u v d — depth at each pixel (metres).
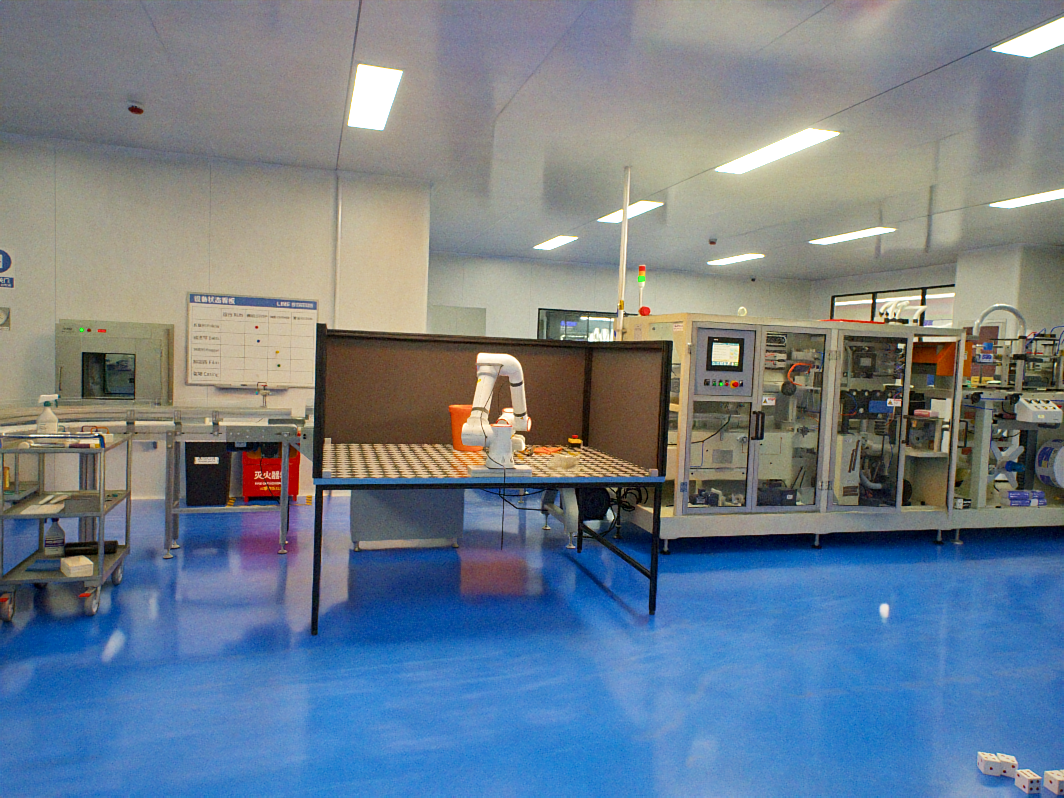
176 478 4.851
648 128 4.972
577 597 4.211
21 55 4.209
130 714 2.732
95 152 6.076
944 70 3.851
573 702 2.947
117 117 5.288
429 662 3.263
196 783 2.326
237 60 4.100
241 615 3.736
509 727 2.732
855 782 2.486
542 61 3.908
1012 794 2.471
